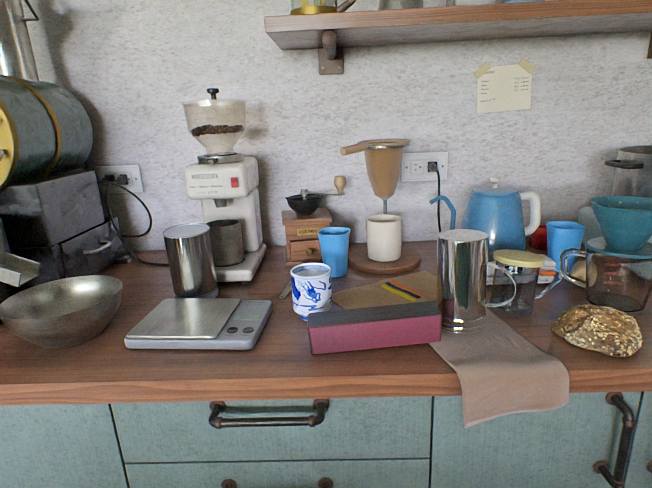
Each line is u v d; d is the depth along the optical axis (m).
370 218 1.002
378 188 0.945
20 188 0.807
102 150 1.114
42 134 0.856
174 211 1.159
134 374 0.609
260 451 0.686
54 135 0.893
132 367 0.627
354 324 0.625
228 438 0.680
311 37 0.876
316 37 0.879
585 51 1.018
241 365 0.619
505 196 0.876
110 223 1.051
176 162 1.119
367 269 0.949
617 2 0.775
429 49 1.024
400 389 0.587
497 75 1.038
